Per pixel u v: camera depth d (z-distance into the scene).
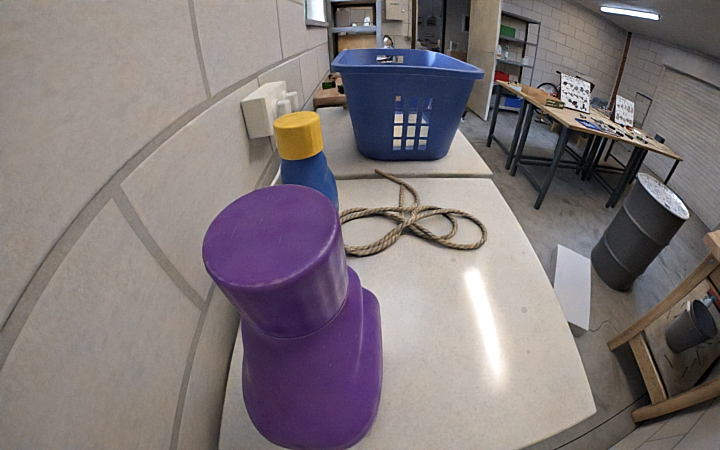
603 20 2.317
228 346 0.348
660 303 0.589
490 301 0.364
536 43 2.758
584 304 1.040
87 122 0.111
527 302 0.354
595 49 2.795
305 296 0.081
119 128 0.151
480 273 0.406
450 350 0.312
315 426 0.096
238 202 0.102
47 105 0.067
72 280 0.101
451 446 0.210
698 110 1.343
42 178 0.075
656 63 1.905
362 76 0.498
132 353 0.152
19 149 0.052
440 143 0.641
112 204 0.153
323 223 0.091
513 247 0.445
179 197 0.264
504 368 0.280
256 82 0.482
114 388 0.114
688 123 1.610
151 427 0.137
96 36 0.091
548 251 1.480
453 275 0.407
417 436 0.226
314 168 0.256
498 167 2.298
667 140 2.150
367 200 0.560
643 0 0.961
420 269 0.420
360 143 0.678
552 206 1.843
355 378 0.111
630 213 0.984
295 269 0.076
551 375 0.255
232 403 0.249
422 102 0.544
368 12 2.960
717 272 0.307
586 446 0.540
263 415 0.097
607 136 1.259
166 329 0.214
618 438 0.493
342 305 0.108
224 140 0.375
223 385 0.303
